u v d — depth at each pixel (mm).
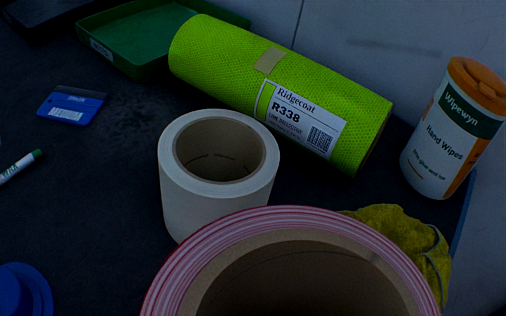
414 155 424
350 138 369
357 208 402
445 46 447
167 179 268
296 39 625
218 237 118
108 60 521
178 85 510
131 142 414
